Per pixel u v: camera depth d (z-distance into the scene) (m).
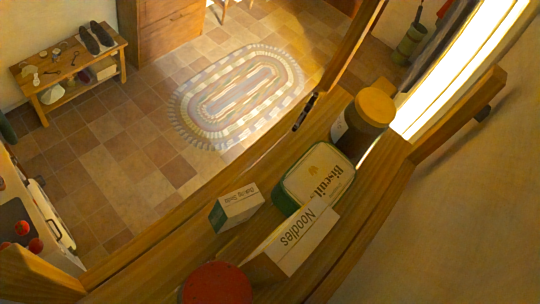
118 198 2.099
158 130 2.463
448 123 0.487
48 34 2.368
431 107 1.545
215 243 0.504
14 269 0.239
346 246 0.484
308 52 3.029
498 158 0.300
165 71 2.857
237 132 2.438
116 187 2.151
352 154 0.582
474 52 1.236
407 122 1.733
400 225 0.470
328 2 3.556
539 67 0.313
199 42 3.104
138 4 2.334
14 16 2.083
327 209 0.376
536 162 0.211
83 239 1.906
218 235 0.513
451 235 0.289
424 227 0.377
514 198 0.215
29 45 2.313
